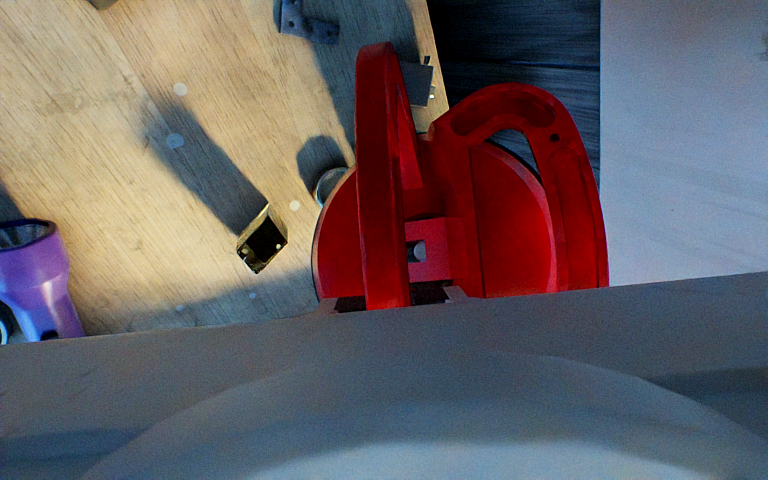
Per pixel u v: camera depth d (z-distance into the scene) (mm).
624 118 334
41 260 326
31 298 335
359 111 108
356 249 178
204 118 398
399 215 112
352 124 480
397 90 127
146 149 383
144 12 345
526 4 476
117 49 345
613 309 65
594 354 51
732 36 248
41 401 53
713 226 320
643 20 284
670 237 357
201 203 427
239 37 387
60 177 358
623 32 299
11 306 340
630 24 293
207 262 454
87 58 337
